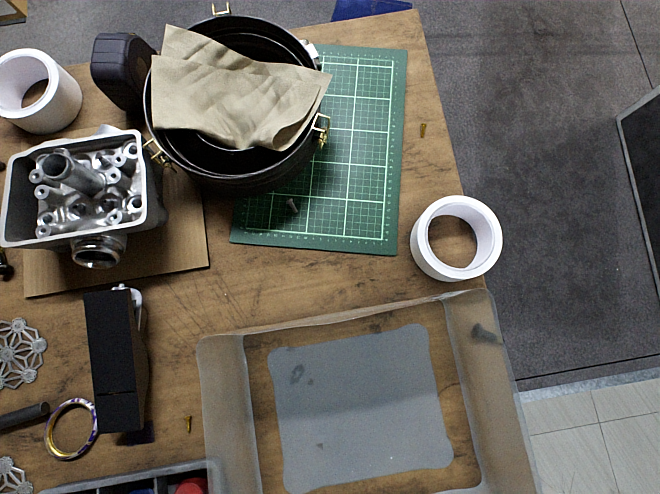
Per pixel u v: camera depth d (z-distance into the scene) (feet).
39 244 1.320
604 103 4.841
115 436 1.425
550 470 4.054
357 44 1.721
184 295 1.520
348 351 1.467
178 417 1.434
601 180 4.650
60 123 1.632
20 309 1.520
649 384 4.200
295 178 1.596
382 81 1.674
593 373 4.231
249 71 1.524
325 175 1.597
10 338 1.499
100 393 1.356
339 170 1.600
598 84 4.892
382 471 1.386
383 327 1.484
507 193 4.638
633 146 4.520
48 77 1.708
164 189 1.585
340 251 1.540
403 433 1.410
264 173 1.362
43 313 1.516
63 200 1.400
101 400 1.336
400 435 1.409
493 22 5.087
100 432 1.338
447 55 5.006
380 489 1.376
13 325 1.497
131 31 5.152
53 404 1.450
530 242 4.520
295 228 1.556
